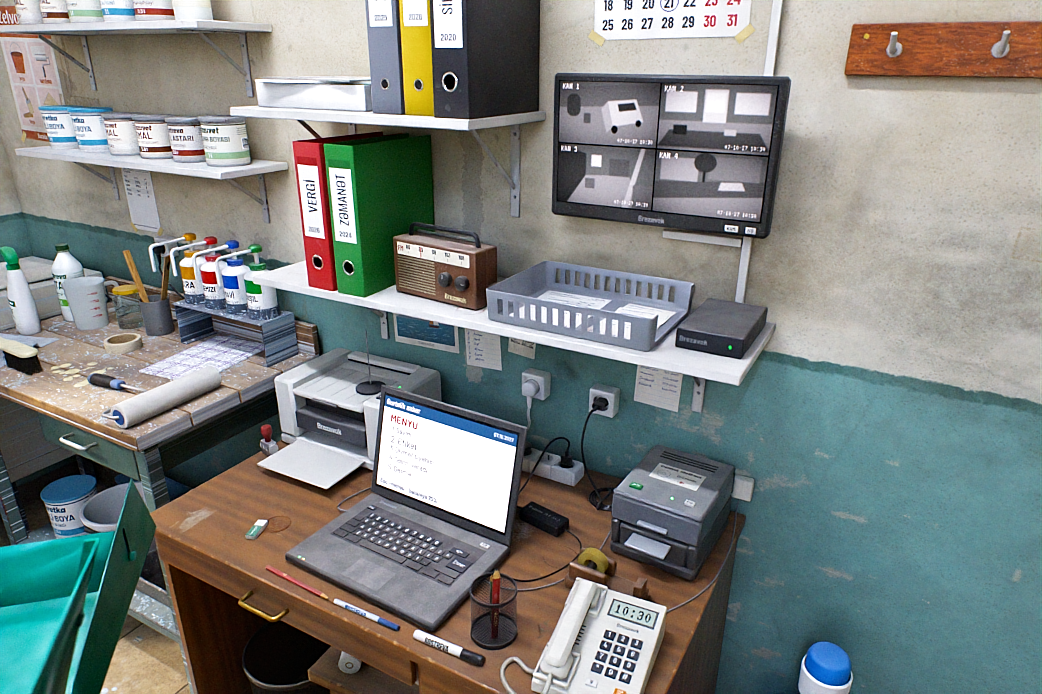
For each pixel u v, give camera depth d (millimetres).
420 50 1285
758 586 1620
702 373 1187
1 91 2455
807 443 1450
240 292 1965
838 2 1174
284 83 1494
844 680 1369
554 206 1454
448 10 1204
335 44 1699
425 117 1296
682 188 1312
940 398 1298
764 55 1254
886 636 1505
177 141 1854
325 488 1591
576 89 1349
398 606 1258
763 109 1200
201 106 1994
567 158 1404
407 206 1608
